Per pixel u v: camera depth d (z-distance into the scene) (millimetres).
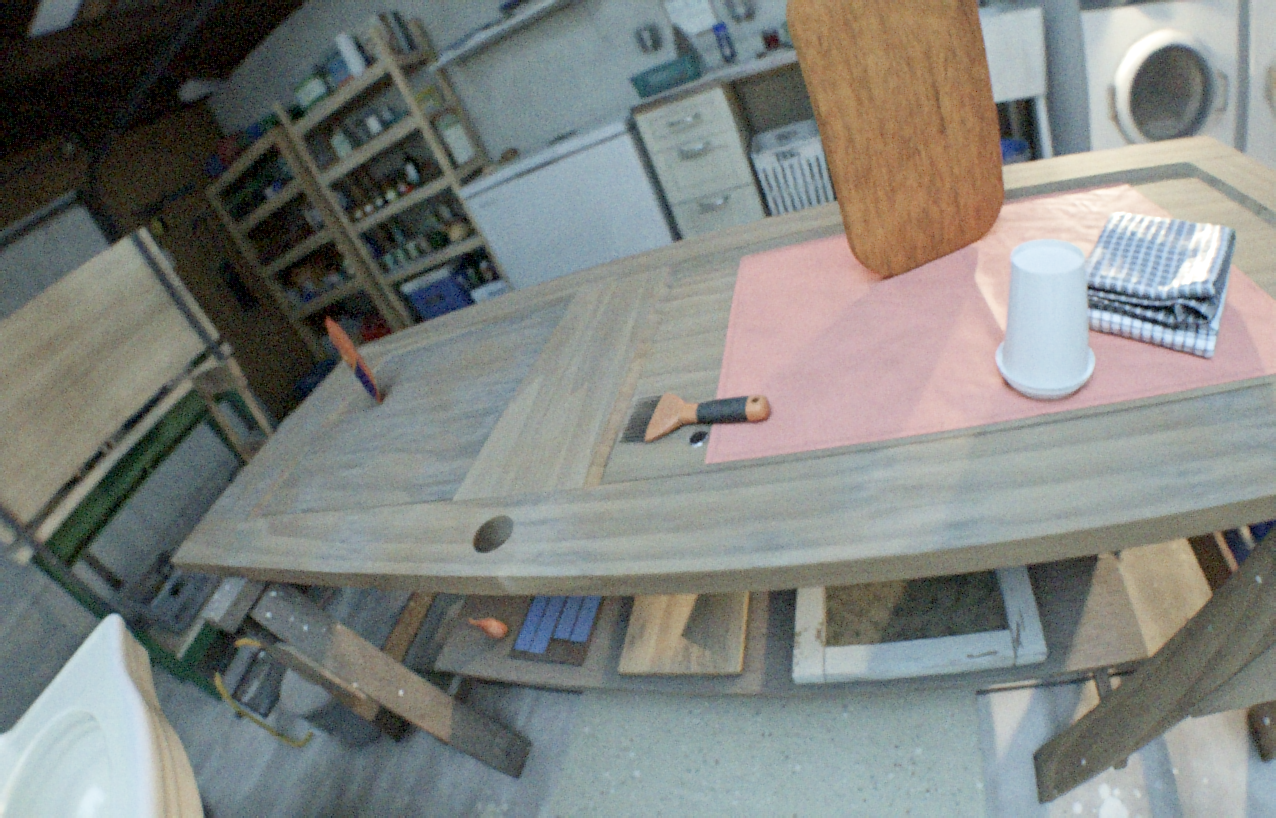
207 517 993
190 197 2993
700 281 897
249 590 796
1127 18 1273
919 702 894
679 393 671
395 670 965
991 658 658
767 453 531
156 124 2726
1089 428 377
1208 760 556
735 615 914
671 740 1036
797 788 866
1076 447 371
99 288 1393
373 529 688
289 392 3659
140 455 1533
